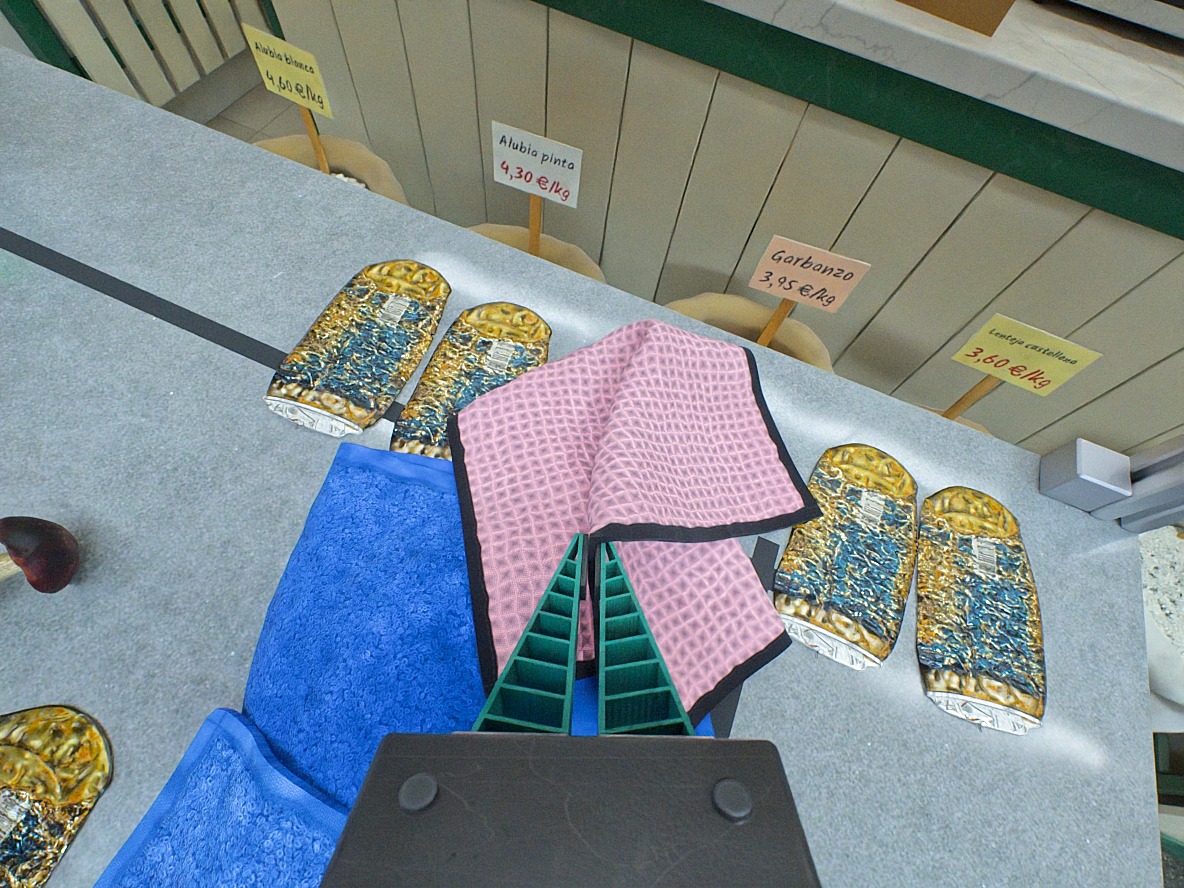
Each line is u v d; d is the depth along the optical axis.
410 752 0.095
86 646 0.228
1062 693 0.266
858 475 0.304
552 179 0.766
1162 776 0.920
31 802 0.202
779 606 0.267
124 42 1.323
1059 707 0.263
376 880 0.077
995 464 0.321
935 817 0.236
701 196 0.835
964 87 0.566
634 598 0.171
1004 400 0.923
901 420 0.328
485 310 0.325
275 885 0.173
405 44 0.826
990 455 0.324
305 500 0.266
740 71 0.658
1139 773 0.254
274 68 0.794
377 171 0.886
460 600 0.217
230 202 0.343
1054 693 0.266
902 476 0.307
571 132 0.835
